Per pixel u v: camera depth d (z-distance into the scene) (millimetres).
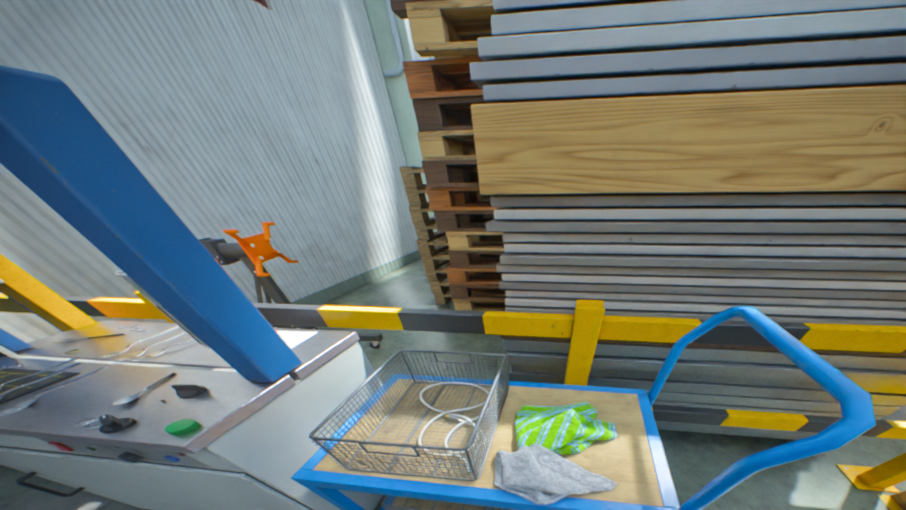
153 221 412
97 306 943
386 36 3346
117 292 1704
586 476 599
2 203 1333
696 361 1003
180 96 1859
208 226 2083
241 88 2178
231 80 2107
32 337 1452
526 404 807
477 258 2474
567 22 485
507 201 706
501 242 2338
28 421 525
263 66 2302
